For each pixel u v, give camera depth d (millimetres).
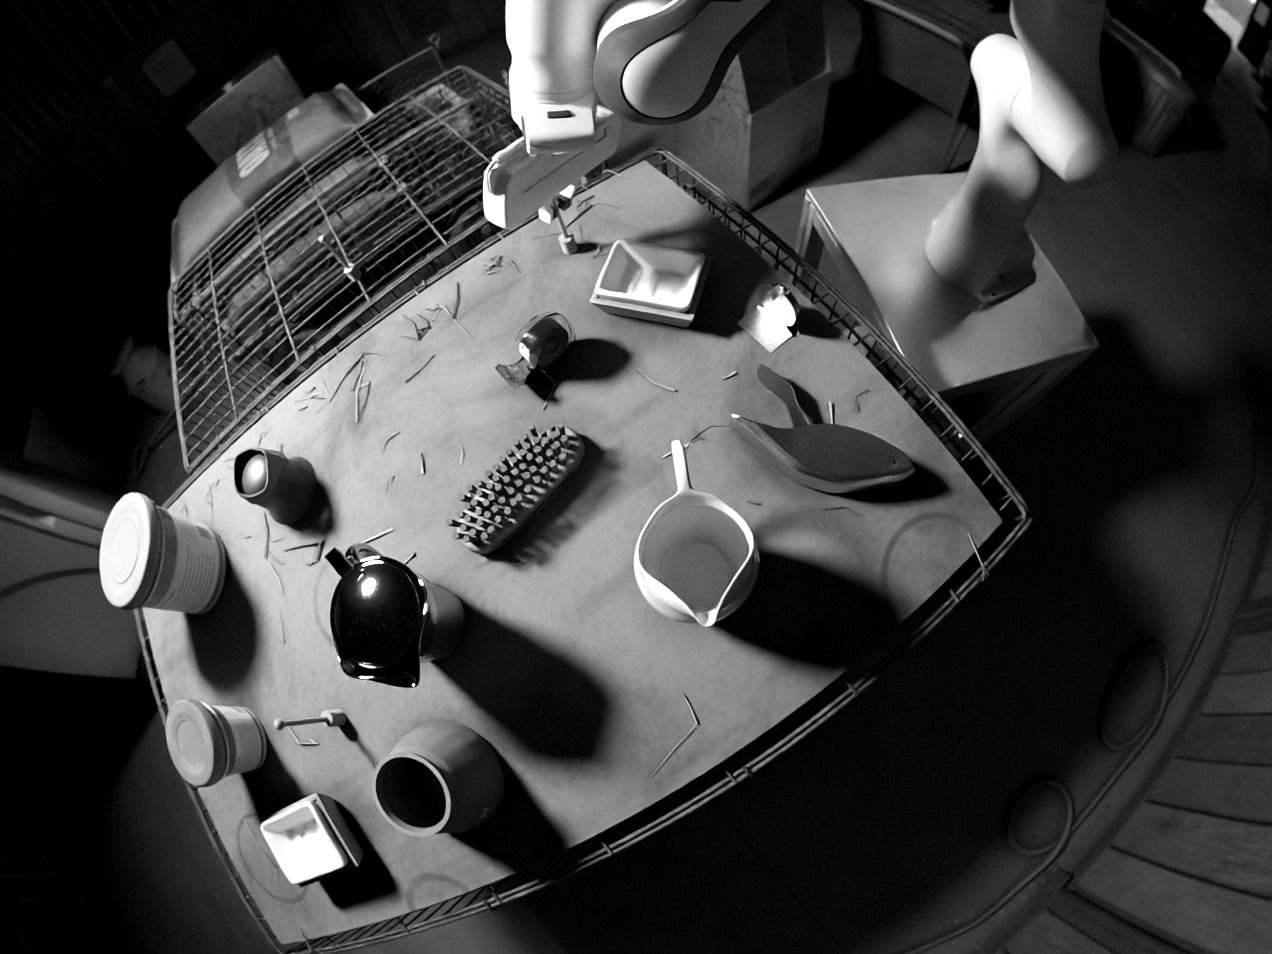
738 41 298
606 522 537
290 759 486
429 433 603
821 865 964
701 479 538
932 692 1073
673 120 362
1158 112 1288
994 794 935
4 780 1226
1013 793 921
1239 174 1465
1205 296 1259
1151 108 1313
